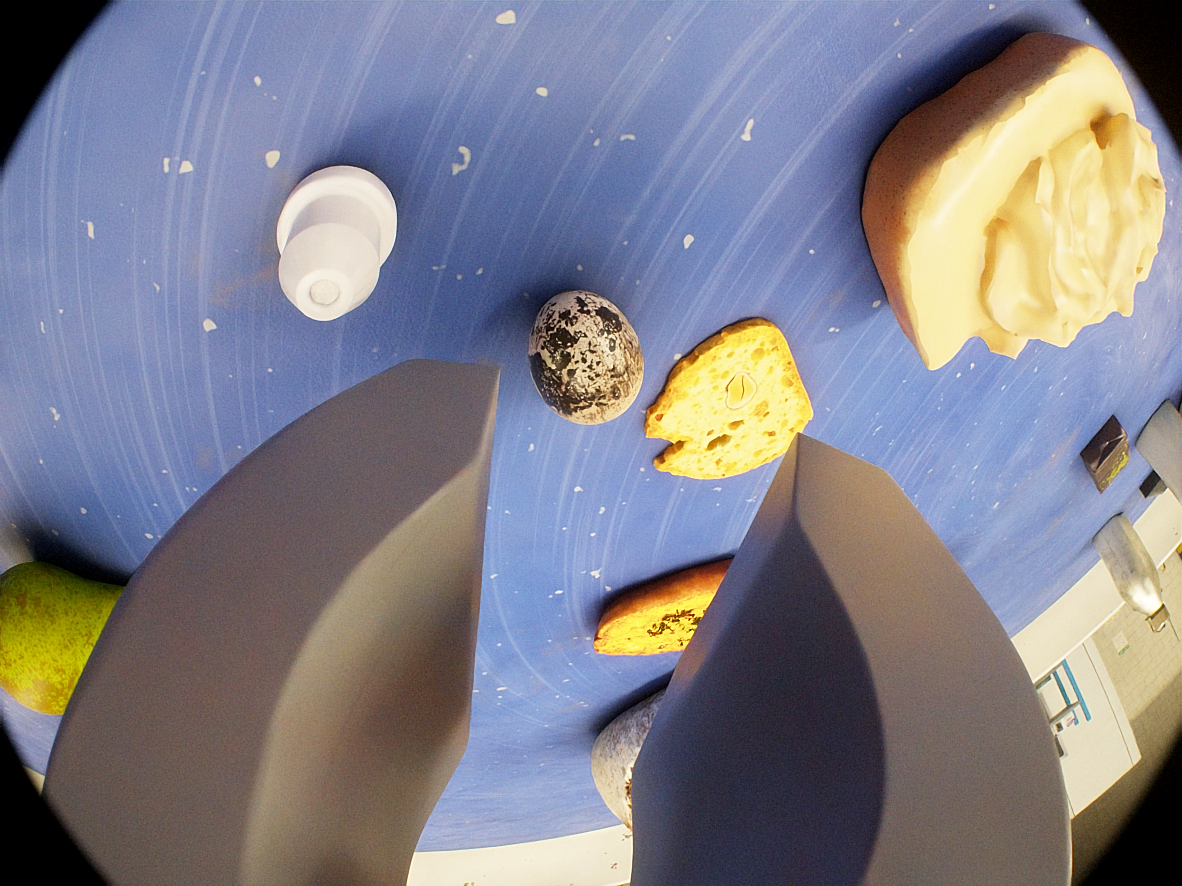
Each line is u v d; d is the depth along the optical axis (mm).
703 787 68
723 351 163
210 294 111
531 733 374
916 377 206
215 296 112
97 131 73
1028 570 548
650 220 133
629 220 132
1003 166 103
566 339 126
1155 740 5749
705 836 62
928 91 119
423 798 82
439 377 72
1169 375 331
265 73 83
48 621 120
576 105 108
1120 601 832
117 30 59
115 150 78
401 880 75
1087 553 711
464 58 95
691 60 106
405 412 62
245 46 77
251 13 72
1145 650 6837
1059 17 98
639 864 86
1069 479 376
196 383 126
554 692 324
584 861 904
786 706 53
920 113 117
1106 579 866
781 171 131
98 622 141
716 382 171
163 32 66
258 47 78
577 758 458
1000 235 115
